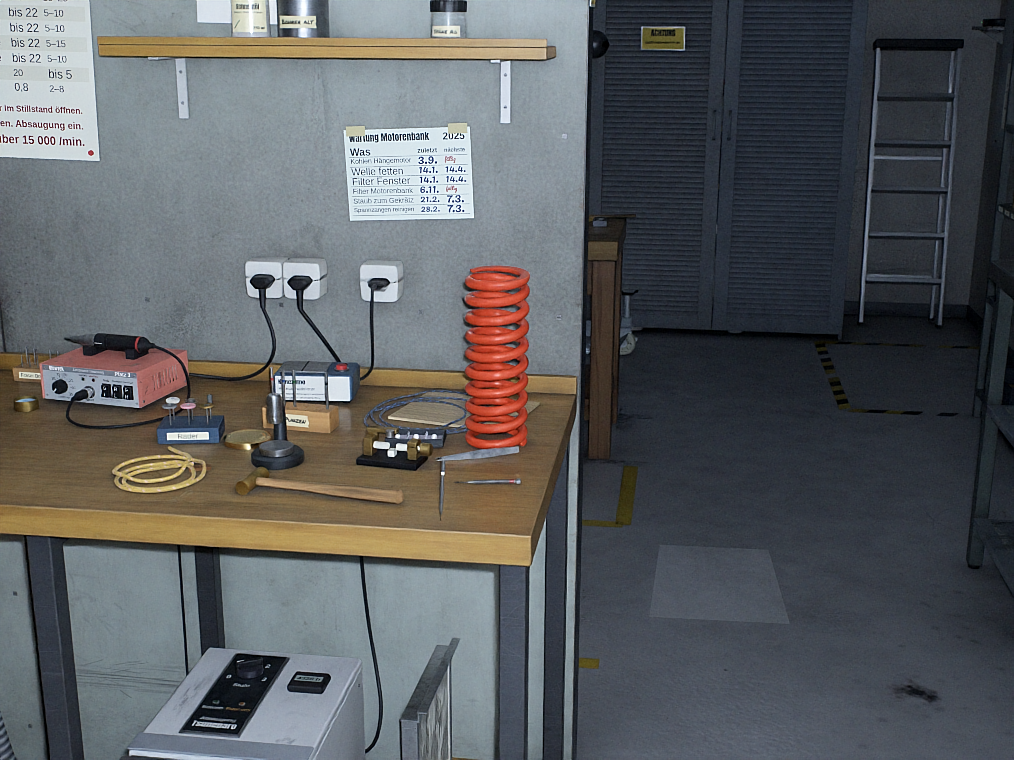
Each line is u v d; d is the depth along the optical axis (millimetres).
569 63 2001
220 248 2168
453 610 2295
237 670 2047
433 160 2072
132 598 2383
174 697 1993
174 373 2094
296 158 2106
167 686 2426
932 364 5918
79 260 2211
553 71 2008
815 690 3005
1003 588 3557
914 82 6588
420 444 1770
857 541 3877
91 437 1884
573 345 2127
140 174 2152
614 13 6093
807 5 5956
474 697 2338
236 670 2053
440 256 2117
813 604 3453
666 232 6341
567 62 2001
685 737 2804
